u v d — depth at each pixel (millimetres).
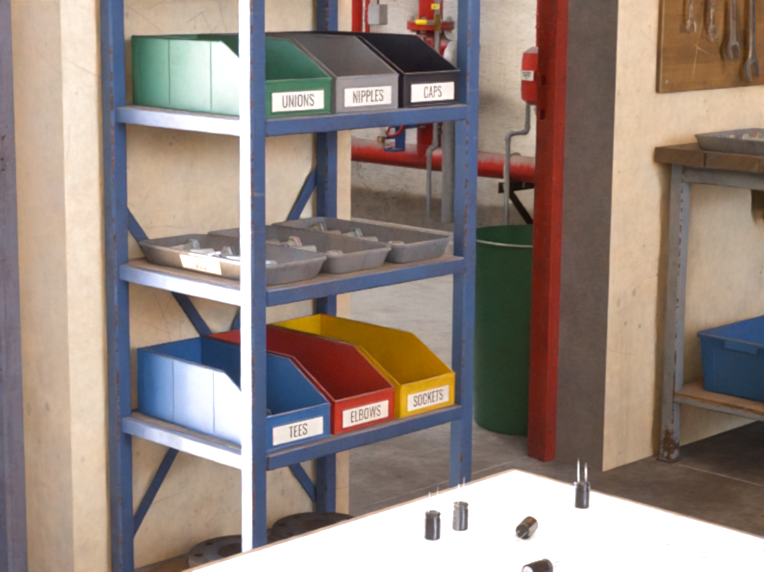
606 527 1662
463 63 3284
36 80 3204
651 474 4517
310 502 3762
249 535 3043
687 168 4468
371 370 3306
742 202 4850
